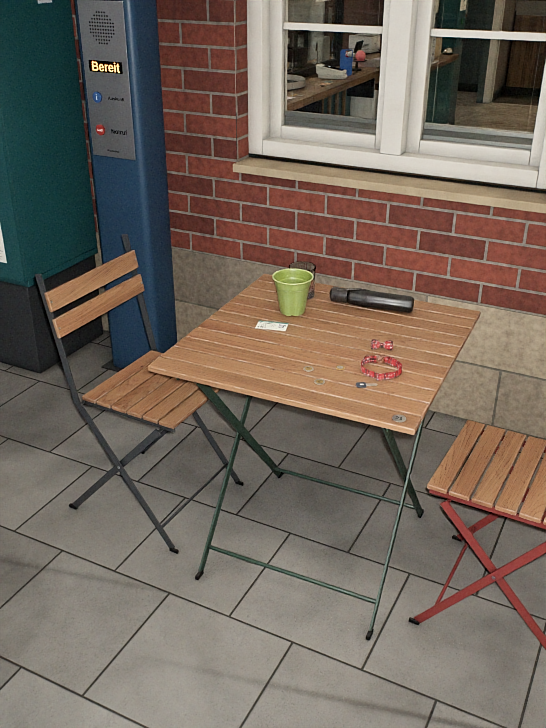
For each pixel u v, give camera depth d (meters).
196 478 2.816
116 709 1.977
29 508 2.672
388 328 2.208
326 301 2.376
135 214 3.132
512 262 2.804
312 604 2.283
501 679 2.053
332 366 2.013
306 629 2.201
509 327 2.908
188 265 3.475
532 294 2.819
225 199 3.247
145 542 2.519
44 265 3.340
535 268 2.775
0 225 3.179
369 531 2.563
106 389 2.460
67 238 3.433
